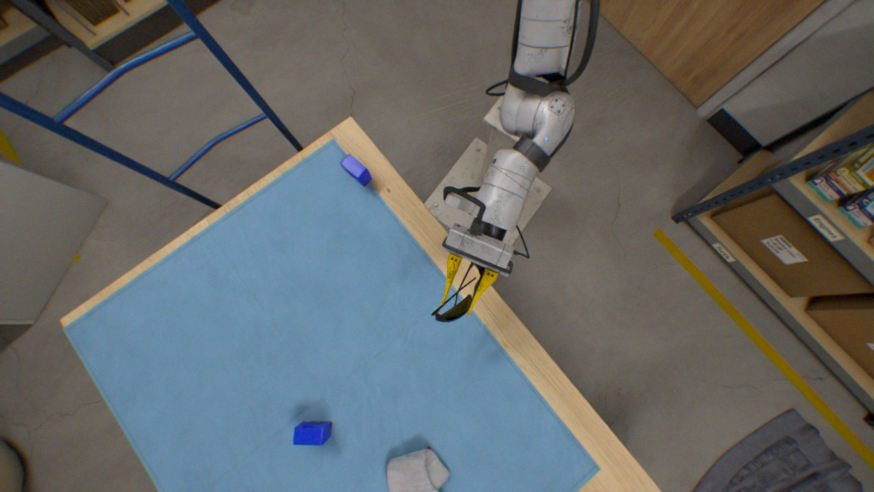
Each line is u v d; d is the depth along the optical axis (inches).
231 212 27.64
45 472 55.06
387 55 68.90
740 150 64.76
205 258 26.96
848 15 43.35
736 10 52.14
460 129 66.03
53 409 56.77
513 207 18.87
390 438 24.64
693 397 57.36
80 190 58.24
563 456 24.45
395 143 65.47
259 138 65.59
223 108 66.71
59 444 55.81
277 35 69.67
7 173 48.80
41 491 54.57
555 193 63.75
